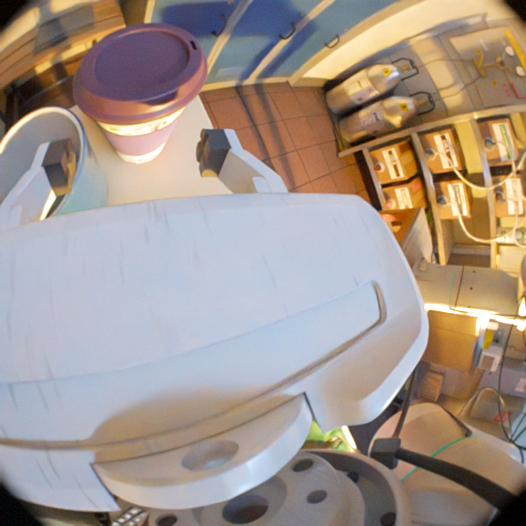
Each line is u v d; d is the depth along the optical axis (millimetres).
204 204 56
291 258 61
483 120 625
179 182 197
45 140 85
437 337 1268
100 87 63
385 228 88
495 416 845
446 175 908
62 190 59
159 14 280
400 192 1093
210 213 55
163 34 75
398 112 923
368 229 85
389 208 1210
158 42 75
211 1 305
